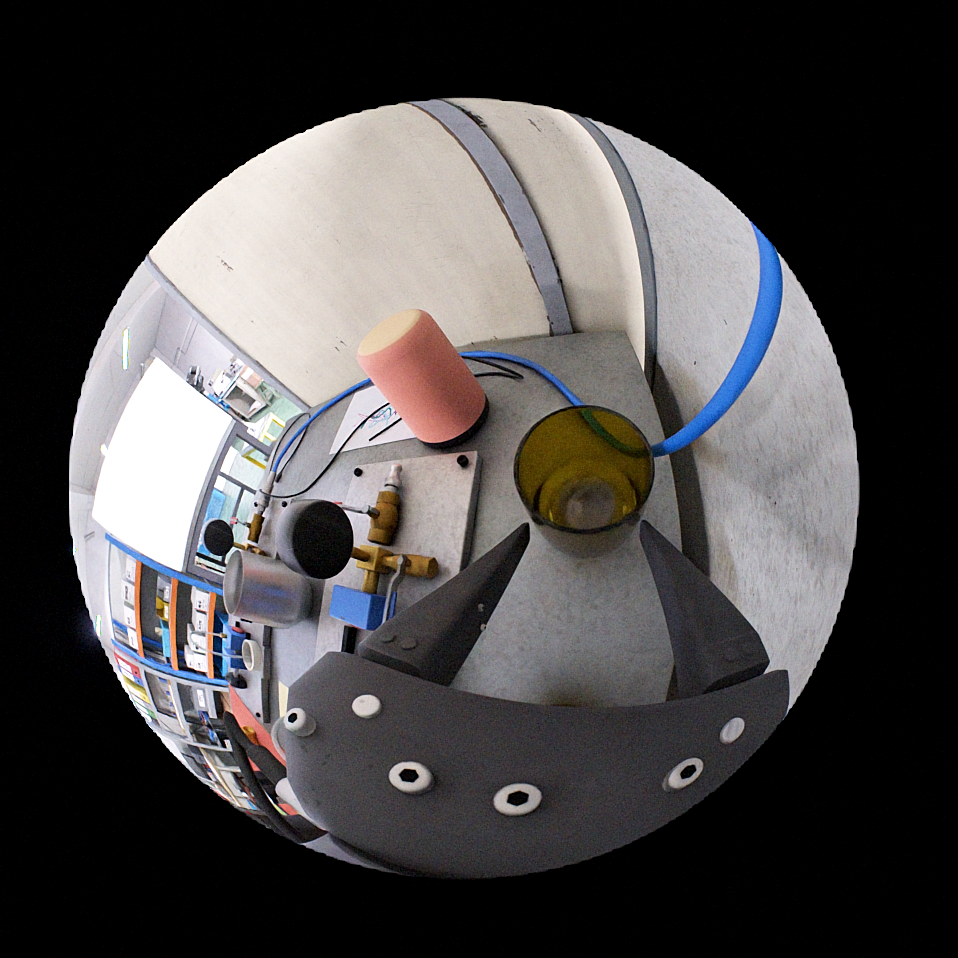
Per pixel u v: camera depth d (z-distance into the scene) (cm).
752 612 7.3
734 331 7.5
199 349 315.1
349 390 44.3
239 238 15.4
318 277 27.9
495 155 10.1
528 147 8.2
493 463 25.8
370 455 34.2
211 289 22.7
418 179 14.4
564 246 21.7
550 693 15.3
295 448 45.5
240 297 27.5
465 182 14.9
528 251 23.1
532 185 14.1
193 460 87.5
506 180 13.7
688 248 7.3
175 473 76.9
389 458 32.3
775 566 6.0
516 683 16.7
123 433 41.4
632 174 5.2
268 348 41.2
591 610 17.0
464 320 36.0
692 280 9.5
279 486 43.4
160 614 73.3
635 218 11.2
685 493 22.2
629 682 13.2
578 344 27.8
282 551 15.9
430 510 24.7
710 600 5.1
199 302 24.1
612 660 14.6
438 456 27.0
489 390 30.2
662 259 12.2
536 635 17.9
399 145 8.3
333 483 35.4
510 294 30.6
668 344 19.8
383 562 22.5
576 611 17.4
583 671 15.1
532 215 18.0
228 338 36.0
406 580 22.6
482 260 26.0
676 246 8.7
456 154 10.6
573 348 27.9
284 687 24.5
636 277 22.2
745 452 9.8
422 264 27.2
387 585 23.2
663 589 7.9
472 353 33.5
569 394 24.5
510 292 30.3
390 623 7.3
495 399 29.2
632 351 24.3
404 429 33.2
